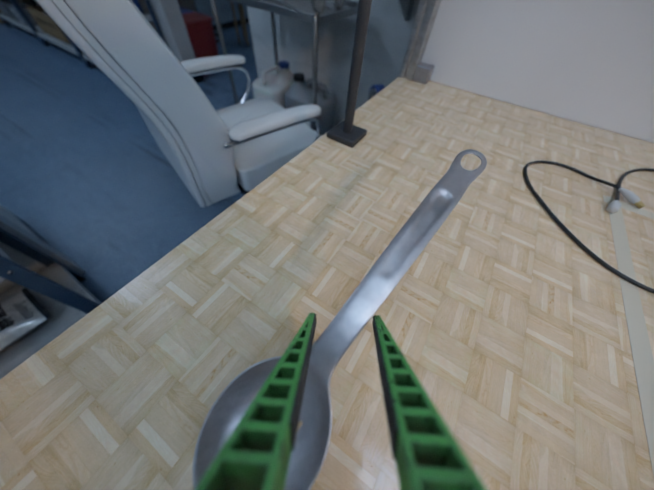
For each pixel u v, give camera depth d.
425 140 0.480
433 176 0.411
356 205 0.357
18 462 0.176
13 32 2.895
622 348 0.254
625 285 0.302
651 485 0.191
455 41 0.592
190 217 1.390
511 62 0.564
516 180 0.419
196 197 0.860
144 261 1.202
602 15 0.460
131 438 0.187
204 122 0.694
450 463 0.086
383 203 0.363
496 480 0.186
